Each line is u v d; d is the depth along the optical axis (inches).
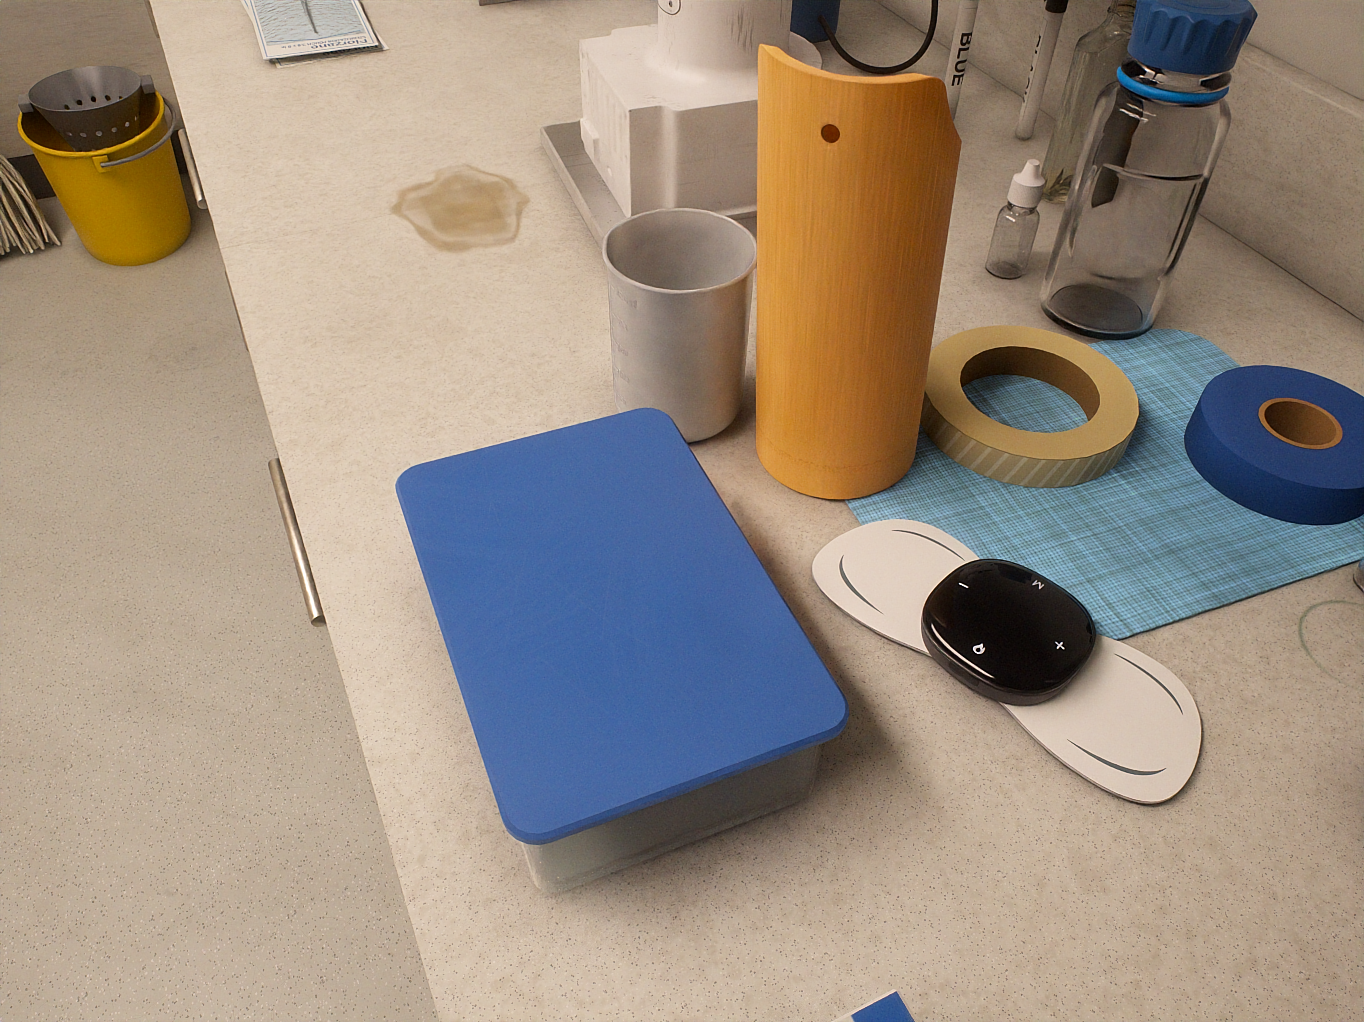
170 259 89.43
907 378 18.48
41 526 67.68
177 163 99.04
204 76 32.76
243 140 29.90
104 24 89.35
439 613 15.31
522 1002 13.67
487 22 36.13
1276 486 19.51
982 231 27.17
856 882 14.88
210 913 50.34
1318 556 19.30
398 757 16.15
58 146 89.52
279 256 25.78
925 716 16.84
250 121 30.71
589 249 26.25
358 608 18.17
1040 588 17.73
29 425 74.42
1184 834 15.49
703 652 14.89
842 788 15.91
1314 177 24.69
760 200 17.04
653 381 19.97
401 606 18.21
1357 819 15.71
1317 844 15.41
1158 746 16.35
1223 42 19.68
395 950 49.28
